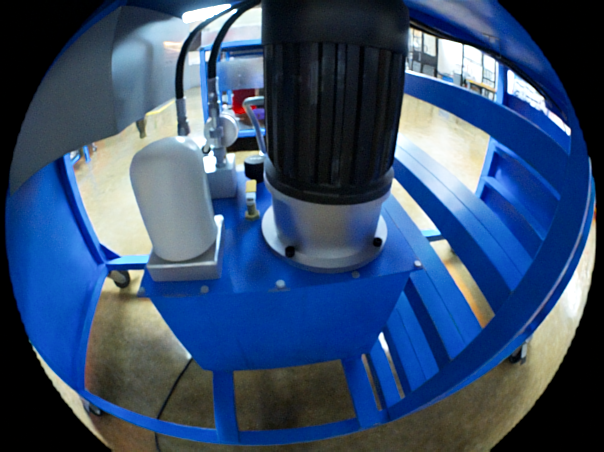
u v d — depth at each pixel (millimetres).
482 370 428
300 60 194
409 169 345
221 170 415
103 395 430
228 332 350
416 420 477
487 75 5191
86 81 154
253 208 386
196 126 2611
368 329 411
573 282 690
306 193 263
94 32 110
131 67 206
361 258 319
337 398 572
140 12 163
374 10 147
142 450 303
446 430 412
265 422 508
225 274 307
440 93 237
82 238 620
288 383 613
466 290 853
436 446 370
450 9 276
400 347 407
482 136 3017
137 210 1276
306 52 187
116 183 1570
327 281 302
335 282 301
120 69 180
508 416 310
